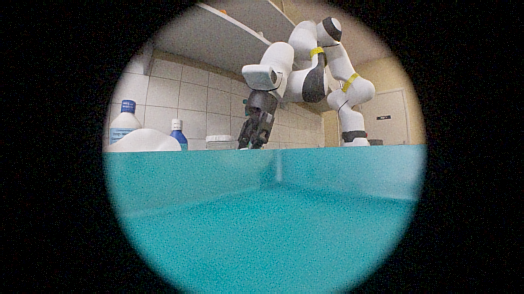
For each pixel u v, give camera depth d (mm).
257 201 126
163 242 55
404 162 88
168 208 94
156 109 332
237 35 323
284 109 785
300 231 72
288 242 62
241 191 153
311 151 165
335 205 104
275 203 119
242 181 158
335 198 120
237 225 81
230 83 521
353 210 89
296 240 64
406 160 87
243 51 400
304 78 300
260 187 173
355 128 507
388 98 1713
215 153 137
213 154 135
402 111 1559
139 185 82
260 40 351
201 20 248
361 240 54
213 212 100
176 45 317
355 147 125
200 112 437
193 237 64
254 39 345
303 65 741
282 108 756
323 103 986
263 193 151
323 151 153
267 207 111
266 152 196
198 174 121
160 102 339
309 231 71
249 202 123
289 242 62
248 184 164
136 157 82
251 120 266
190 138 413
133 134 214
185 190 110
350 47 1608
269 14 450
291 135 831
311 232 70
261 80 241
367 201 101
